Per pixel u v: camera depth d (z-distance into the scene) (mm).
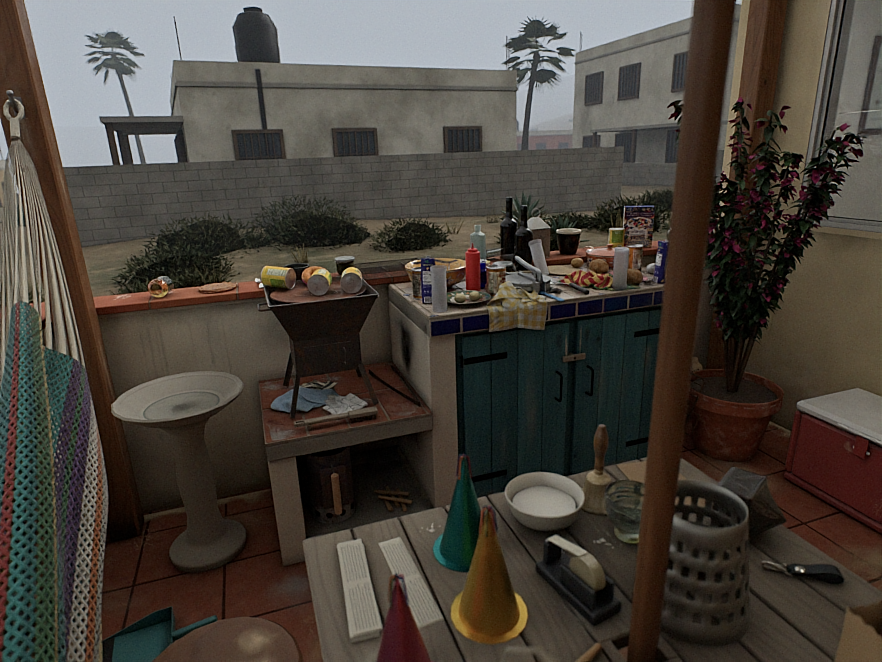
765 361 2857
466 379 1996
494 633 772
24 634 809
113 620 1766
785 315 2714
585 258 2649
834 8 2315
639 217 2774
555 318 2025
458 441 2084
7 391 1108
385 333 2440
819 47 2390
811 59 2430
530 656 742
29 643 801
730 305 2338
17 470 991
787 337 2720
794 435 2298
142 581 1926
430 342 1915
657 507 651
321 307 1861
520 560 916
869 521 2050
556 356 2098
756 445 2492
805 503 2212
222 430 2320
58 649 863
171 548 2033
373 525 1015
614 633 772
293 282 2093
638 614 708
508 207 2469
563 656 740
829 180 2173
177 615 1776
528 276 2149
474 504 904
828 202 2041
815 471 2228
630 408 2294
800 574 853
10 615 822
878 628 624
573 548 836
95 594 1032
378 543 967
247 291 2183
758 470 2446
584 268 2524
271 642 1106
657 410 621
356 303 1898
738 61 2773
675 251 563
